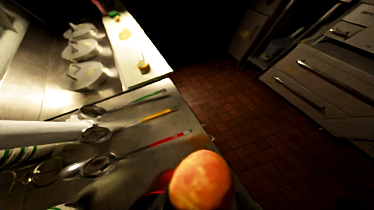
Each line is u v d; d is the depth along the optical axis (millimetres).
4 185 243
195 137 261
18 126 189
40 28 614
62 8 1094
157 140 272
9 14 516
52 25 723
